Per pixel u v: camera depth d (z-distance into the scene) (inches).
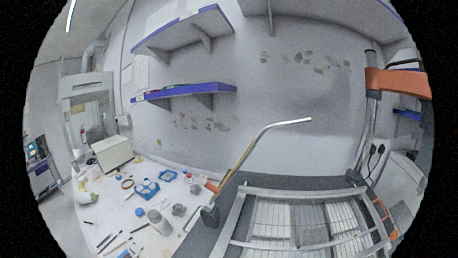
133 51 12.78
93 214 6.87
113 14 18.56
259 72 14.49
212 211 7.57
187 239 6.58
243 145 18.33
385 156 8.43
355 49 7.64
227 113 17.68
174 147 23.67
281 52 12.63
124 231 7.68
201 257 5.09
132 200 13.89
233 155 19.43
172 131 22.53
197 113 19.36
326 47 9.92
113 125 31.37
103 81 24.04
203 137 20.33
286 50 12.30
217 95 17.36
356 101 10.26
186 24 10.06
